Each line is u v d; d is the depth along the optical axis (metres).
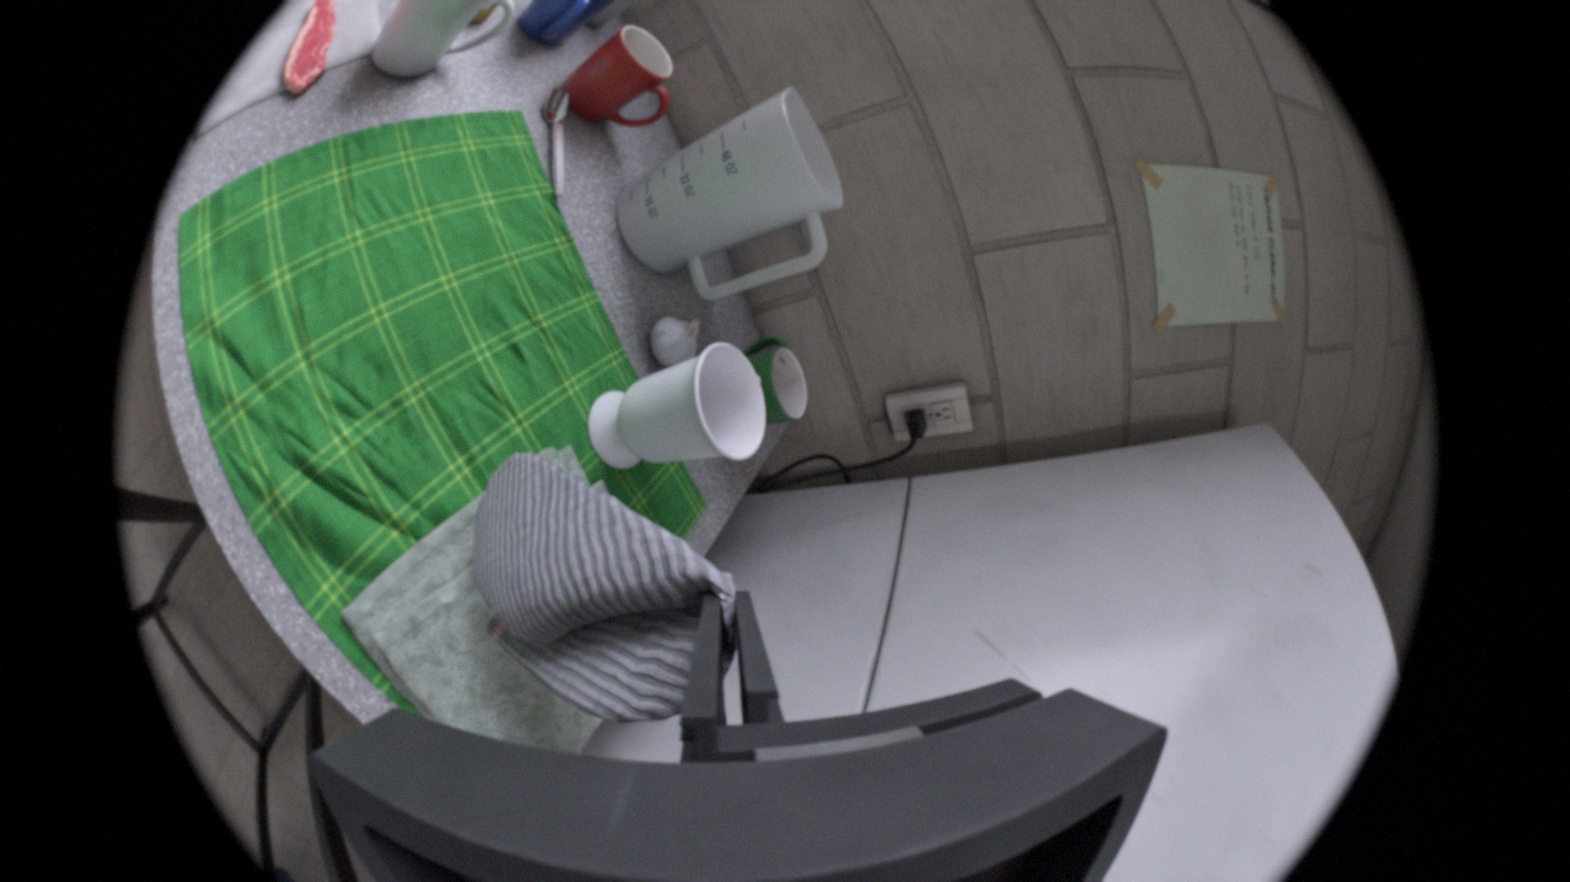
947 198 0.404
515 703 0.195
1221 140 0.174
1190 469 0.324
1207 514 0.268
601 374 0.327
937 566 0.410
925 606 0.373
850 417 0.620
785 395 0.474
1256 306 0.260
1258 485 0.238
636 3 0.327
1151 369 0.399
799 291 0.537
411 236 0.174
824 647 0.379
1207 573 0.225
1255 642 0.142
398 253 0.167
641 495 0.352
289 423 0.107
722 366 0.302
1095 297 0.390
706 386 0.322
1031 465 0.475
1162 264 0.320
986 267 0.431
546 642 0.145
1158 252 0.315
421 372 0.189
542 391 0.274
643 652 0.123
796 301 0.548
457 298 0.211
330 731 0.369
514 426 0.250
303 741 0.280
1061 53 0.232
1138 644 0.225
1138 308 0.368
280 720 0.217
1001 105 0.309
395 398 0.173
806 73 0.361
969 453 0.579
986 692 0.053
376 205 0.144
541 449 0.269
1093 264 0.370
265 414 0.091
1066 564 0.332
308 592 0.105
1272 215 0.175
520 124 0.241
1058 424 0.499
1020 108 0.301
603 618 0.133
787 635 0.409
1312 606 0.105
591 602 0.126
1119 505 0.351
